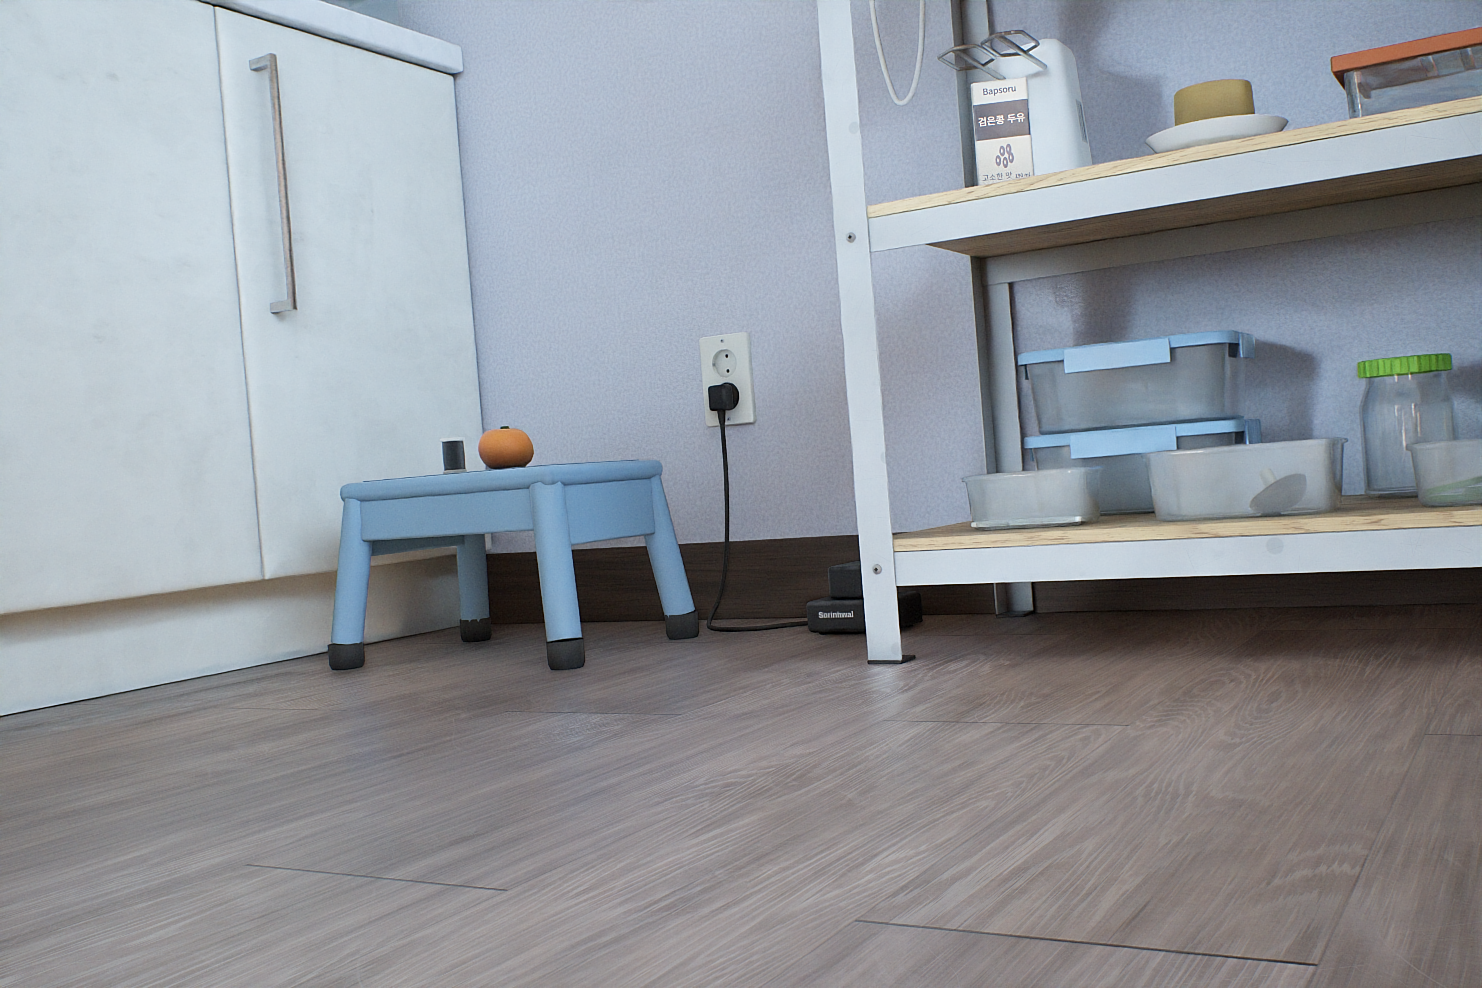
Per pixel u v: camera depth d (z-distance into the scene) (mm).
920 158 1768
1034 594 1720
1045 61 1498
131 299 1612
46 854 864
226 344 1722
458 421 2071
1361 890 603
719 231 1917
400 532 1677
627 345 2000
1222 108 1252
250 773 1079
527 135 2067
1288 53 1551
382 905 698
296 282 1823
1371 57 1231
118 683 1648
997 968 546
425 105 2050
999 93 1361
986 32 1705
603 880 710
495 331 2116
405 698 1418
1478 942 533
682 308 1952
